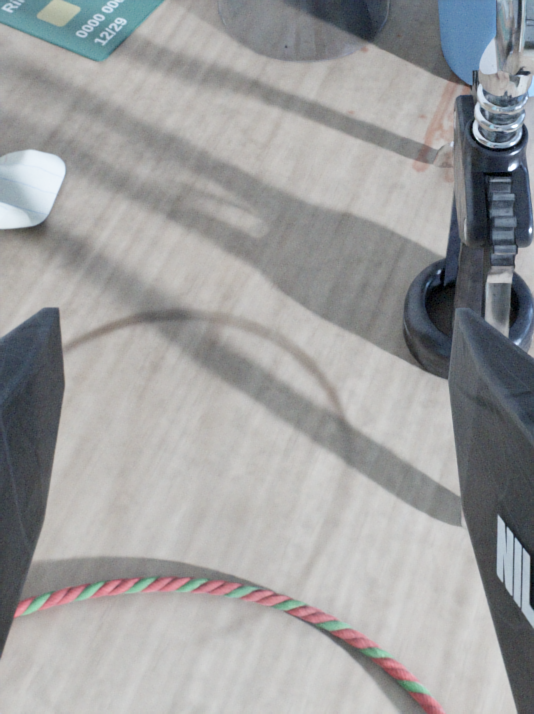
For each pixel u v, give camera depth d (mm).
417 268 360
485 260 279
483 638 289
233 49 415
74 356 330
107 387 325
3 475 100
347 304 349
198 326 340
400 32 428
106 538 297
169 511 303
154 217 364
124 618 285
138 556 295
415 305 333
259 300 348
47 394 113
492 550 111
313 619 284
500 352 115
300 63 413
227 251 358
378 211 373
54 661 277
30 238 355
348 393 330
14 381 102
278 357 335
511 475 104
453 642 287
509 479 105
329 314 346
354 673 281
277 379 331
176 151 382
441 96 408
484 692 280
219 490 308
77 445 313
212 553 297
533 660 101
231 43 417
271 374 332
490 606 112
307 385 330
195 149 384
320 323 344
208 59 411
